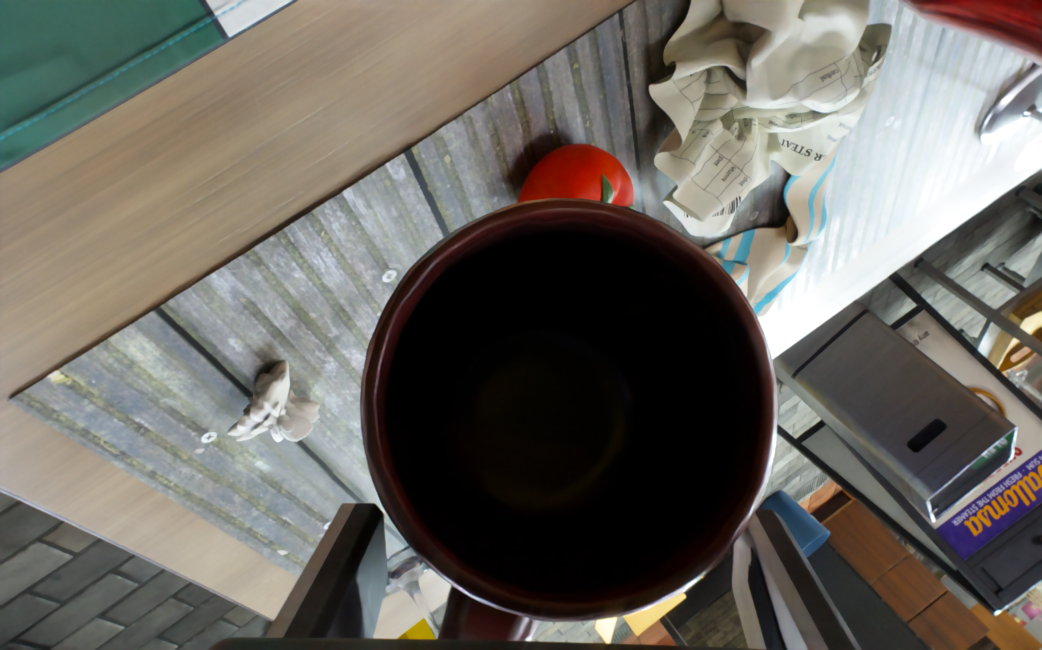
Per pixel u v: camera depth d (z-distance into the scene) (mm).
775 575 145
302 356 401
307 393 421
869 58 430
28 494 366
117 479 390
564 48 363
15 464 351
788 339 745
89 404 349
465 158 373
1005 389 2740
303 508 490
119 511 405
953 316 3785
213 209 320
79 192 287
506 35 342
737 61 389
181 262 328
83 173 283
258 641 113
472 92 352
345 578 149
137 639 1874
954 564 2570
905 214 696
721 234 549
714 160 441
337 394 436
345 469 487
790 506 4091
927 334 2831
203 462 413
